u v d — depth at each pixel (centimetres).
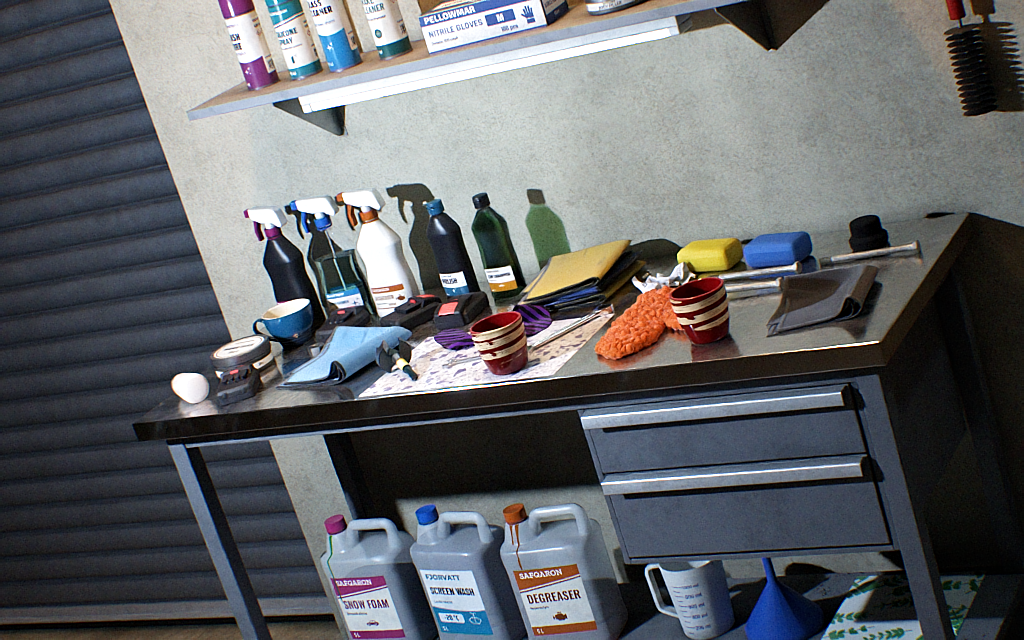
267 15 374.4
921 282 299.5
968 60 310.5
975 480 346.3
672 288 327.7
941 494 350.7
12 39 433.3
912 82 321.0
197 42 384.8
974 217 325.9
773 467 300.7
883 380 288.1
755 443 302.3
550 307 343.1
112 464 474.1
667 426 308.5
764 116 335.8
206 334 442.1
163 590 484.5
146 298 447.1
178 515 471.0
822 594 357.1
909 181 328.5
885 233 321.7
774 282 316.1
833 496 299.8
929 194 327.9
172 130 397.0
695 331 300.6
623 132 349.7
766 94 333.9
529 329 336.1
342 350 355.1
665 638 359.5
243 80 383.5
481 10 331.7
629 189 354.0
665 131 345.8
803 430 297.4
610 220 358.6
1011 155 318.4
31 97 438.6
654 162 349.4
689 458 309.1
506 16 330.6
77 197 443.0
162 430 353.6
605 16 319.8
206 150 395.1
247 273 403.6
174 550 477.9
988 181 322.1
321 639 453.9
